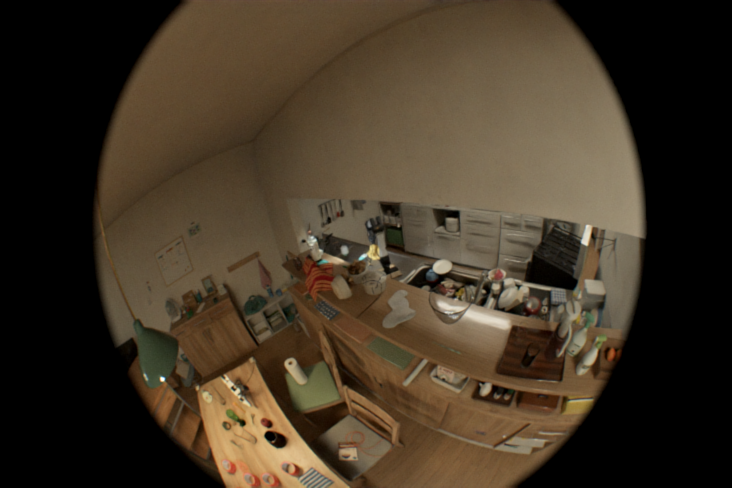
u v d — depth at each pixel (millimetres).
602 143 181
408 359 1007
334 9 415
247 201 2356
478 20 340
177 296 1543
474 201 673
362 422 991
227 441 421
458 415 737
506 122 476
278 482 277
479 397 621
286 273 2879
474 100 528
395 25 563
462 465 548
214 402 697
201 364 1427
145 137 385
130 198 731
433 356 753
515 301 992
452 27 427
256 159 2359
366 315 1108
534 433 281
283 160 1690
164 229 1407
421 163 784
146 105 223
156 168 856
